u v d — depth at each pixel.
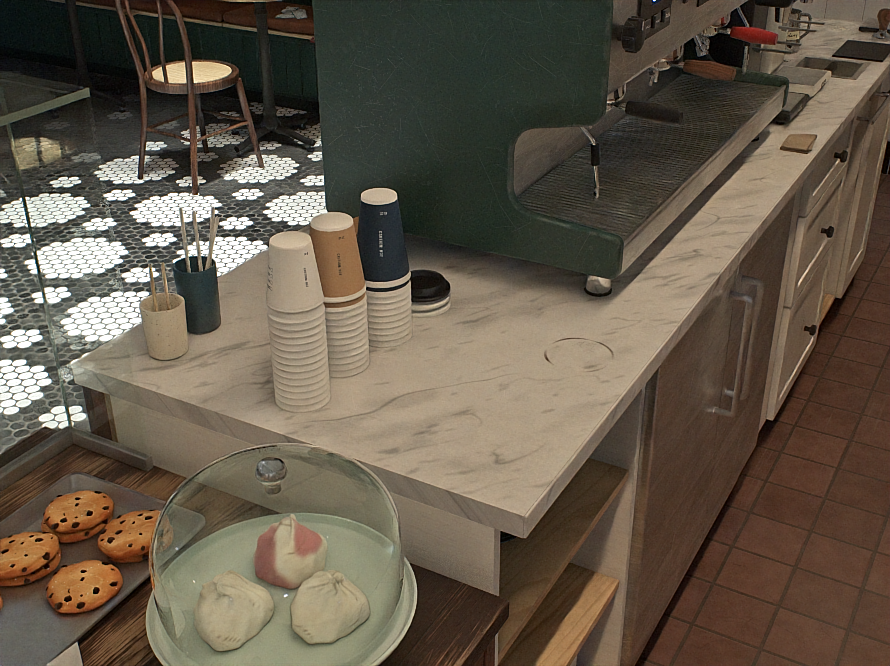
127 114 5.758
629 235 1.804
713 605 2.518
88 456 1.666
